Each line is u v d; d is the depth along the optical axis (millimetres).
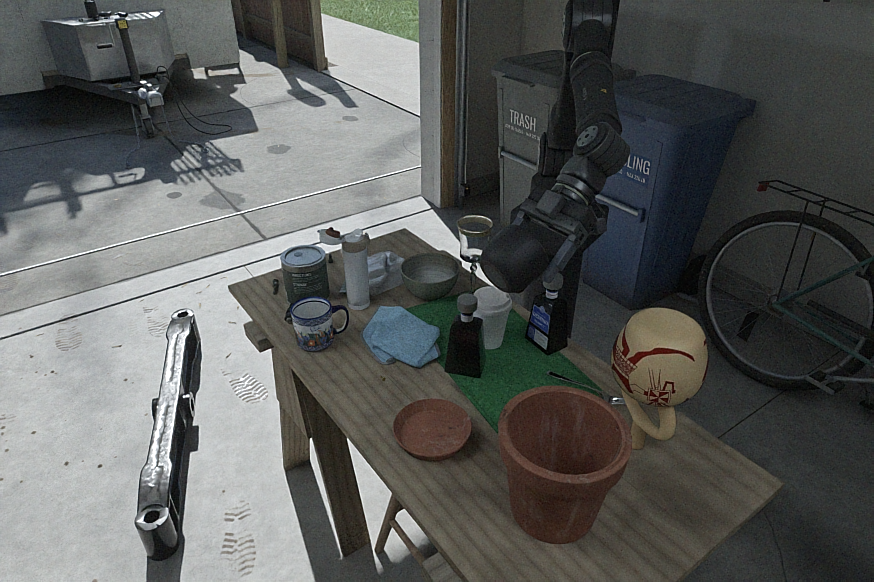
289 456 1973
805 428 2180
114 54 4575
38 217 3615
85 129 4964
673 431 1023
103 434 2163
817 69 2300
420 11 3260
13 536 1820
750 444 2117
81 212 3670
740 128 2616
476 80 3466
